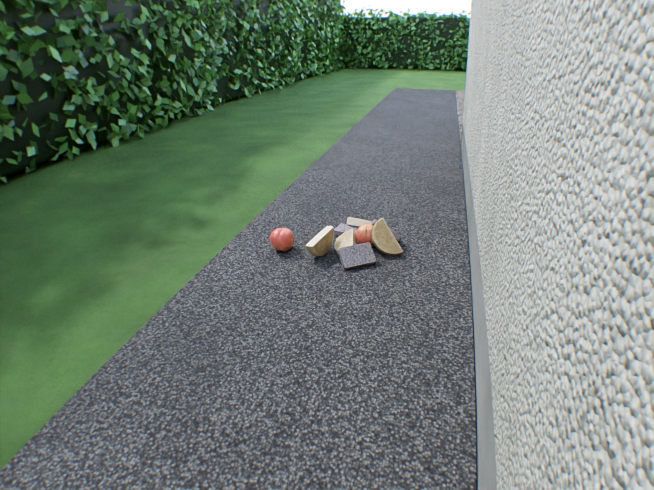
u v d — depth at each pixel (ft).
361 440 2.599
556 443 1.072
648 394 0.641
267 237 5.315
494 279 2.644
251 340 3.517
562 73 1.371
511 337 1.905
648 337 0.673
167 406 2.851
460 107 14.761
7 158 8.036
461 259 4.712
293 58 21.868
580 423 0.928
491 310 2.629
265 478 2.356
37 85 8.556
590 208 1.042
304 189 6.921
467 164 6.707
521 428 1.482
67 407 2.794
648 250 0.710
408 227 5.513
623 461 0.681
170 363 3.254
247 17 17.099
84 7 9.463
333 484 2.318
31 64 7.927
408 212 5.970
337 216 5.881
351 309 3.901
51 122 9.085
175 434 2.633
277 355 3.347
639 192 0.764
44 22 8.432
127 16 10.977
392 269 4.546
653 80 0.713
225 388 3.020
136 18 11.263
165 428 2.675
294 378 3.113
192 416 2.776
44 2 8.320
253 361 3.284
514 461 1.499
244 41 17.918
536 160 1.725
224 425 2.712
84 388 2.974
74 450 2.467
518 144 2.178
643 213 0.741
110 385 3.015
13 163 8.018
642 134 0.760
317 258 4.799
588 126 1.090
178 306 3.971
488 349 2.561
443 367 3.179
